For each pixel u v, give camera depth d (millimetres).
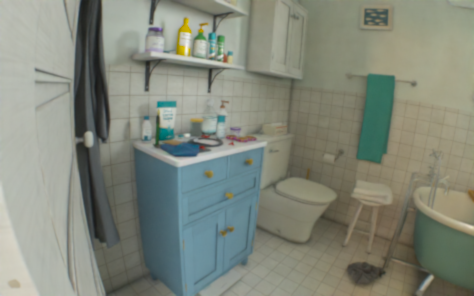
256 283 1367
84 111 755
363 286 1334
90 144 693
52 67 222
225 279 1350
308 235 1815
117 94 995
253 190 1360
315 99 2155
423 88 1567
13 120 91
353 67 1894
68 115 533
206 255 1146
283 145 1948
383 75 1663
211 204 1102
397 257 1614
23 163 106
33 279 82
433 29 1428
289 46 1713
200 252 1104
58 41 253
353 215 1893
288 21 1644
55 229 199
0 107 72
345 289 1318
